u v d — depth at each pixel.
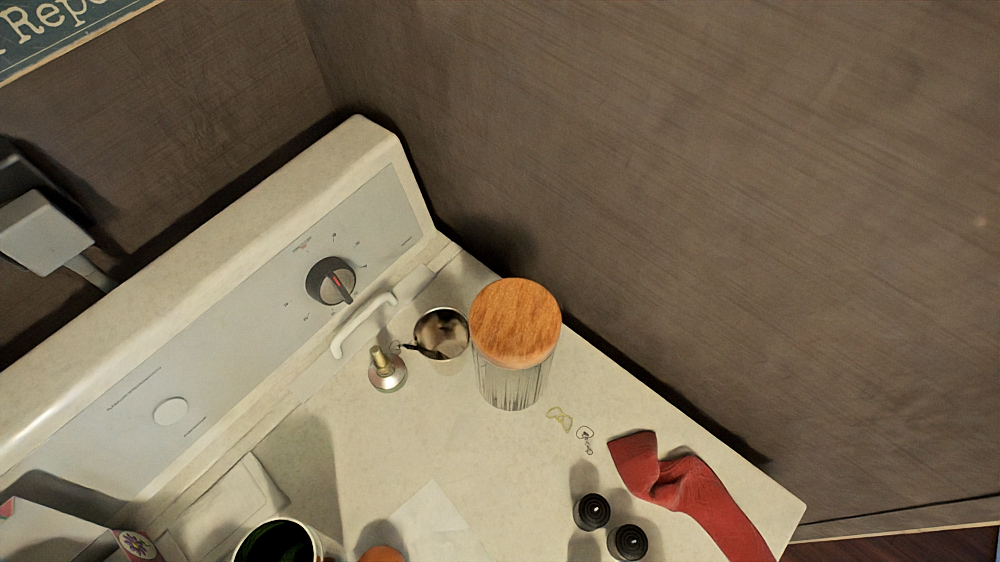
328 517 0.600
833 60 0.306
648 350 0.701
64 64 0.535
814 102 0.330
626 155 0.475
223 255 0.564
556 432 0.647
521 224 0.696
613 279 0.636
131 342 0.516
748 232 0.441
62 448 0.505
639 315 0.654
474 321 0.511
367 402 0.663
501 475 0.622
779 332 0.501
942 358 0.398
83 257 0.589
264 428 0.647
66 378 0.498
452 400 0.665
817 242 0.402
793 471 0.665
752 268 0.467
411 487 0.615
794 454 0.635
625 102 0.433
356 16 0.615
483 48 0.505
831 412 0.532
